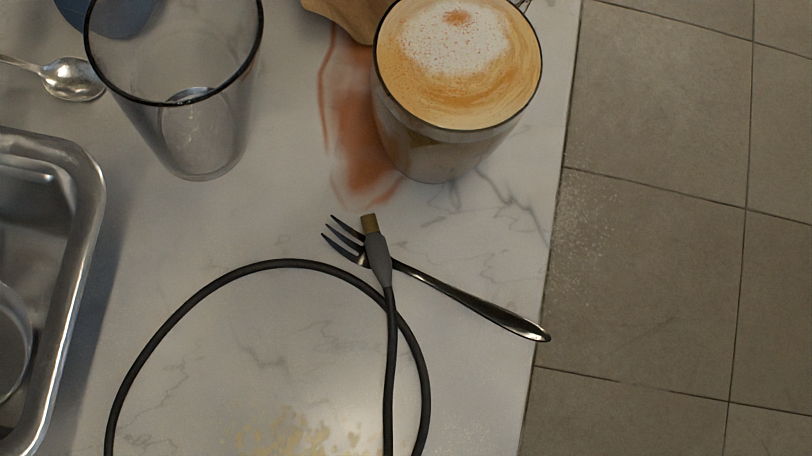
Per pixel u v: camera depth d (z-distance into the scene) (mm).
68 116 586
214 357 552
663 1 1666
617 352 1473
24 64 579
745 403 1467
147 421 537
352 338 562
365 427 548
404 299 572
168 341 552
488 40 487
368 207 586
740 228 1553
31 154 474
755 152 1596
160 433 536
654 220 1542
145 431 536
